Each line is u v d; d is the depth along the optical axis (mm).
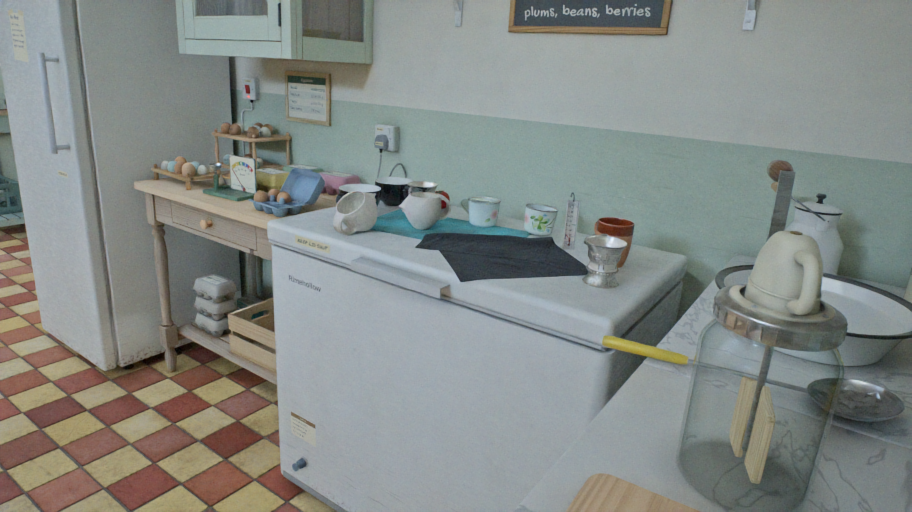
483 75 1788
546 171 1731
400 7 1914
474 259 1323
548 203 1749
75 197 2095
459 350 1258
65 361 2412
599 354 1066
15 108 2254
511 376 1191
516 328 1159
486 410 1249
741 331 538
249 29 1828
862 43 1235
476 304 1199
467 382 1263
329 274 1453
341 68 2122
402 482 1457
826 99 1294
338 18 2066
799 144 1342
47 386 2225
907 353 946
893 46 1205
